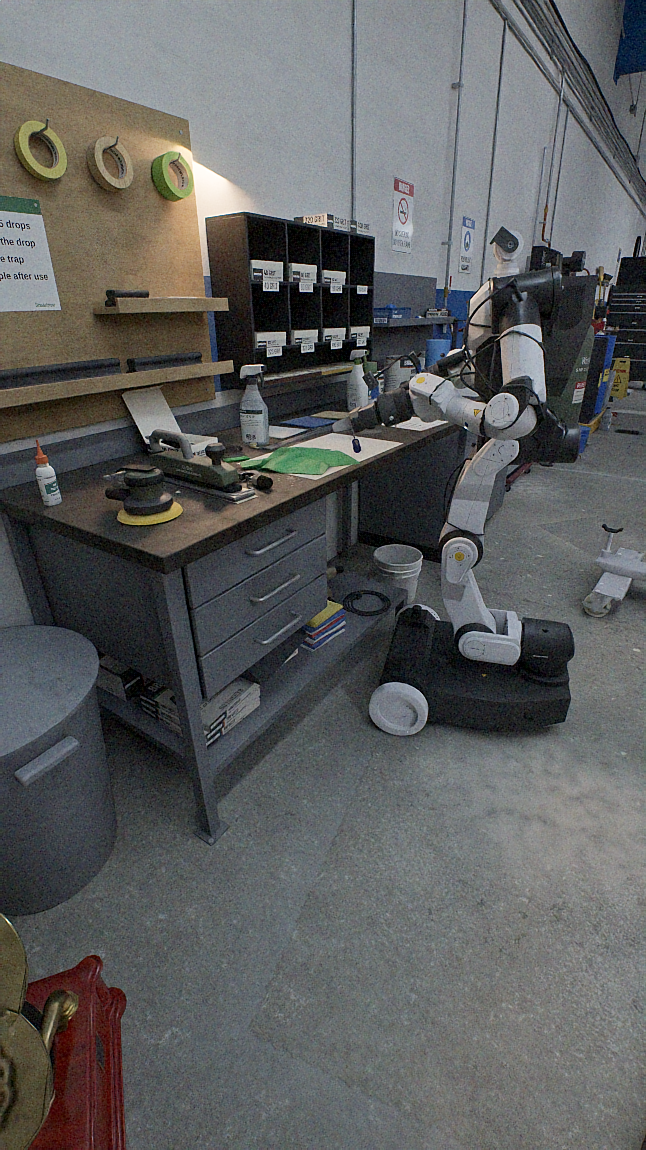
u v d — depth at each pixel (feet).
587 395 18.586
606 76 17.864
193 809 4.981
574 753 5.531
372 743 5.722
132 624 4.220
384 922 4.019
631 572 7.984
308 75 6.369
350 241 7.635
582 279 3.967
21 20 3.794
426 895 4.205
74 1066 2.755
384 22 7.290
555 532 10.957
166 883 4.321
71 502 4.194
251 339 5.965
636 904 4.082
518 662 6.083
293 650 5.473
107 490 3.957
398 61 7.799
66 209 4.406
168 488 4.478
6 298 4.203
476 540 5.280
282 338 6.367
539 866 4.403
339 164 7.296
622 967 3.676
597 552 10.045
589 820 4.792
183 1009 3.502
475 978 3.651
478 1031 3.363
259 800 5.069
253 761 5.514
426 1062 3.221
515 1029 3.366
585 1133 2.884
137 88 4.680
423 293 10.157
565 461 4.804
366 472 5.135
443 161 9.723
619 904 4.088
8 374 4.142
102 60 4.360
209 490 4.266
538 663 5.689
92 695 3.939
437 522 9.393
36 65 3.967
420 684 5.665
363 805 5.002
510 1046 3.283
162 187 4.973
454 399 4.101
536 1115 2.968
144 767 5.451
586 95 15.748
